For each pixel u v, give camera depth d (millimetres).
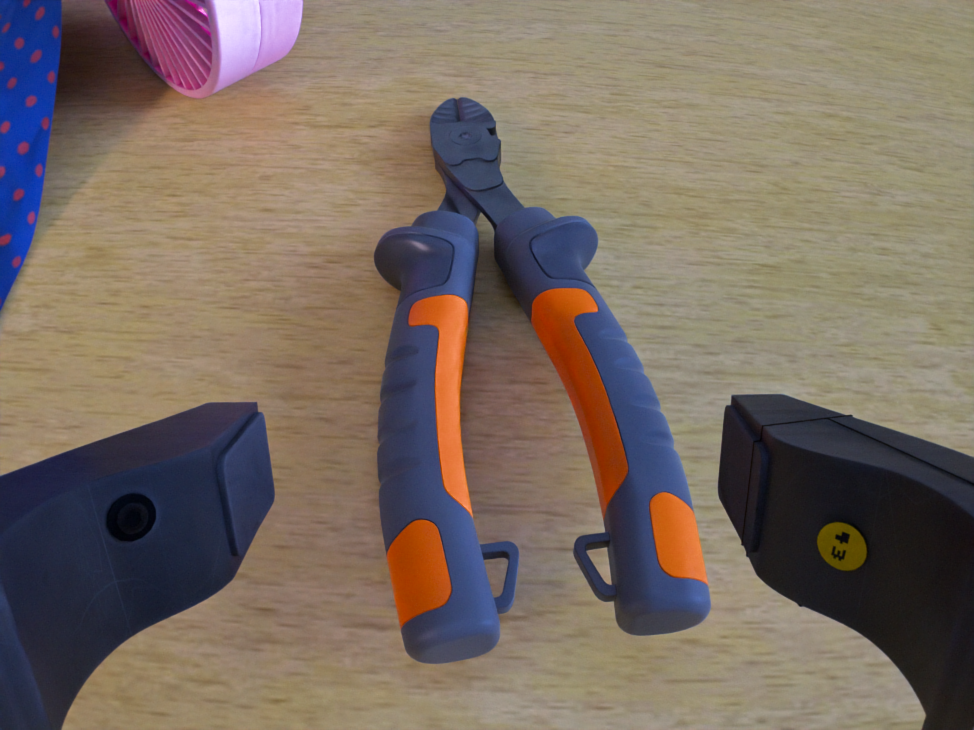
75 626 85
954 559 74
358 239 232
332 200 241
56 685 80
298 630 166
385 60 285
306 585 172
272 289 220
